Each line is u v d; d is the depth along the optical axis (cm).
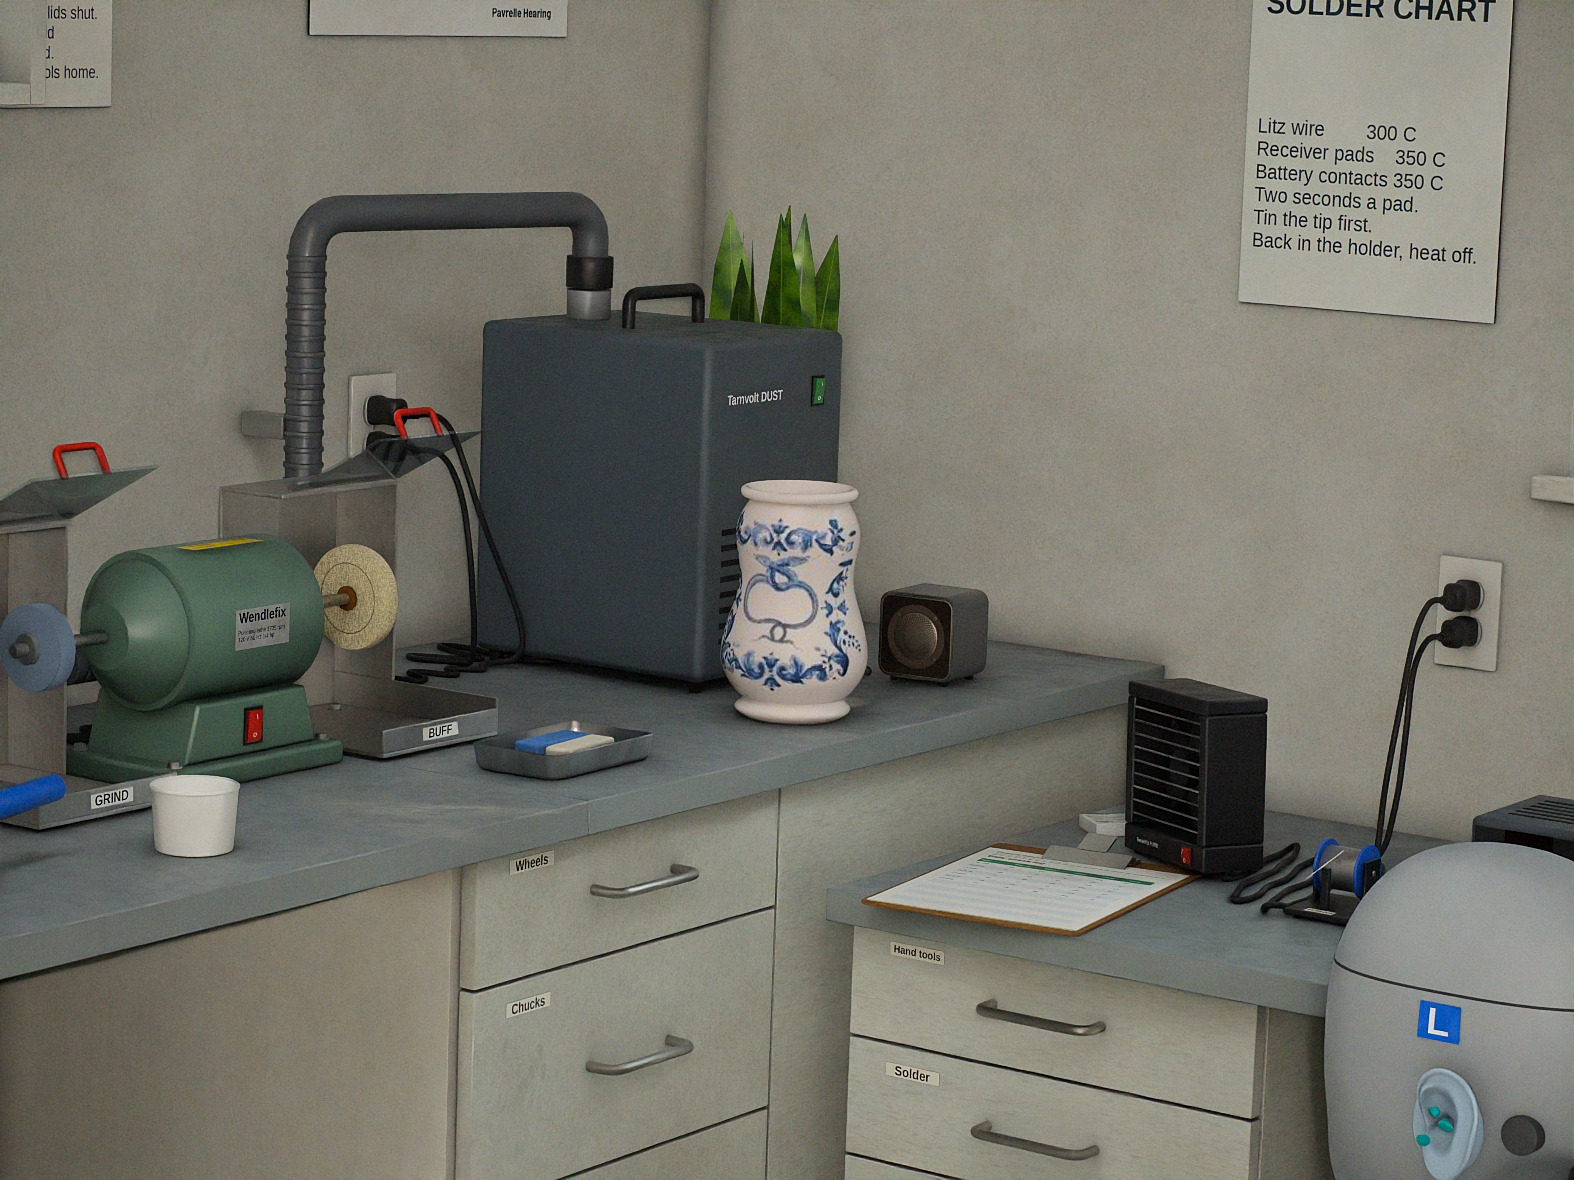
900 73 454.9
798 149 464.0
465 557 444.4
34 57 342.3
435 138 432.2
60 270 389.7
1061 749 434.2
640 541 415.9
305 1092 368.9
